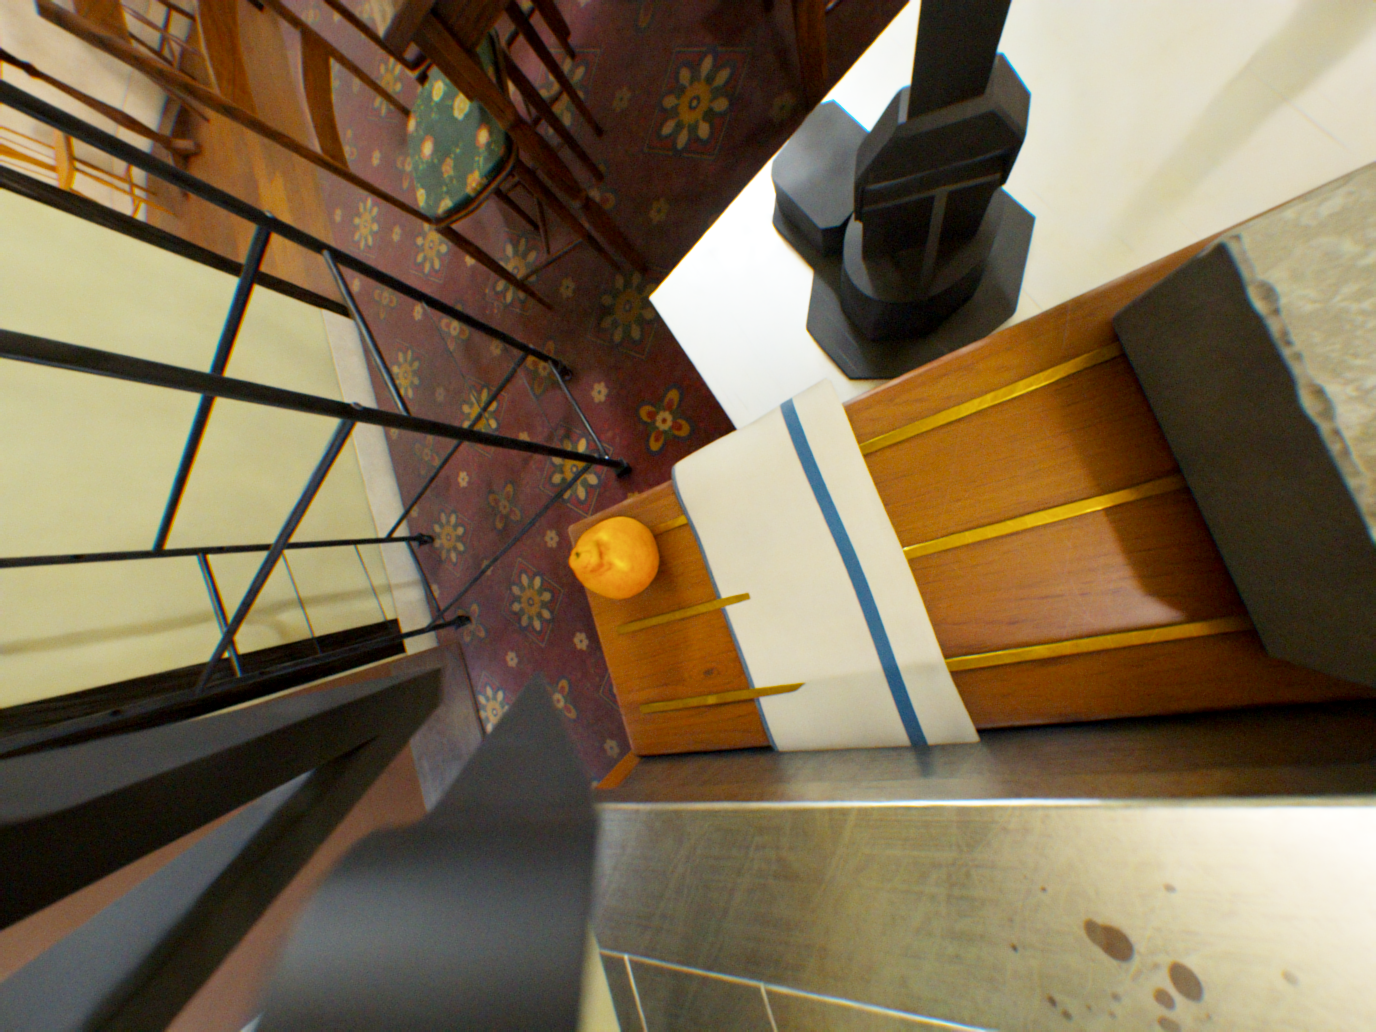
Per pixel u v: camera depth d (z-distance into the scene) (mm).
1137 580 201
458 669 1737
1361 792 130
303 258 2209
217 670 1258
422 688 82
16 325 1132
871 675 258
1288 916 136
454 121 937
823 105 360
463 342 1653
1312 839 133
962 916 181
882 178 252
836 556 262
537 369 1477
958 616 237
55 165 2787
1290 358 135
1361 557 135
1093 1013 162
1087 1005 162
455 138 939
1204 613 192
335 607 1576
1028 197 341
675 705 328
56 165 2774
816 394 262
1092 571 209
